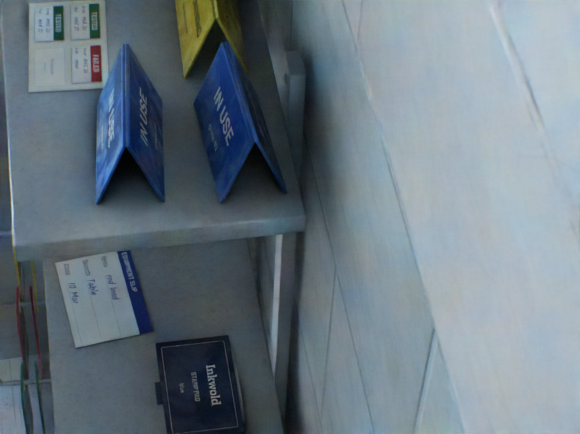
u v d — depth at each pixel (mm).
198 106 1028
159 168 988
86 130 1025
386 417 858
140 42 1081
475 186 599
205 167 1002
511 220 551
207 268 1368
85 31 1086
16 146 1015
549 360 522
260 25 1092
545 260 514
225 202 981
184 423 1238
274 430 1255
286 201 982
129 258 1374
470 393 645
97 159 1001
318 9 945
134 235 966
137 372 1294
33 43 1080
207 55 1072
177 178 995
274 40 1178
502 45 538
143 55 1072
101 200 983
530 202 524
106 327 1324
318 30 954
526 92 515
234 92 969
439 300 687
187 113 1034
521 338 555
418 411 763
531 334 541
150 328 1323
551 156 494
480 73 572
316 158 1022
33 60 1068
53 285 1356
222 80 990
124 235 965
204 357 1281
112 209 978
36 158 1008
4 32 1089
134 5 1107
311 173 1054
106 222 971
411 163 716
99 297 1345
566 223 486
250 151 1011
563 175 484
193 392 1258
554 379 518
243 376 1290
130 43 1081
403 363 790
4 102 1431
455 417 680
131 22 1095
